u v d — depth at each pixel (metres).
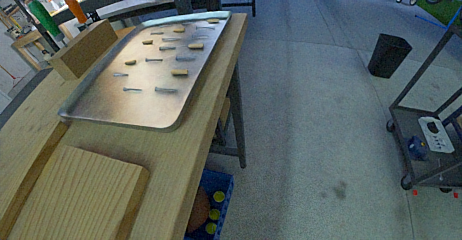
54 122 0.242
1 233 0.148
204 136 0.211
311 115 1.275
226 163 1.161
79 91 0.304
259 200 0.997
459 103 1.092
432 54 0.624
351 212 0.857
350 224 0.822
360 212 0.845
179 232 0.165
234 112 0.669
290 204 0.954
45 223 0.147
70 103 0.287
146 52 0.349
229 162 1.162
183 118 0.227
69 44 0.340
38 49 2.583
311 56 1.690
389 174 0.922
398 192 0.847
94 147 0.223
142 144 0.213
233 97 0.601
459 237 0.599
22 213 0.175
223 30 0.329
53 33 0.289
